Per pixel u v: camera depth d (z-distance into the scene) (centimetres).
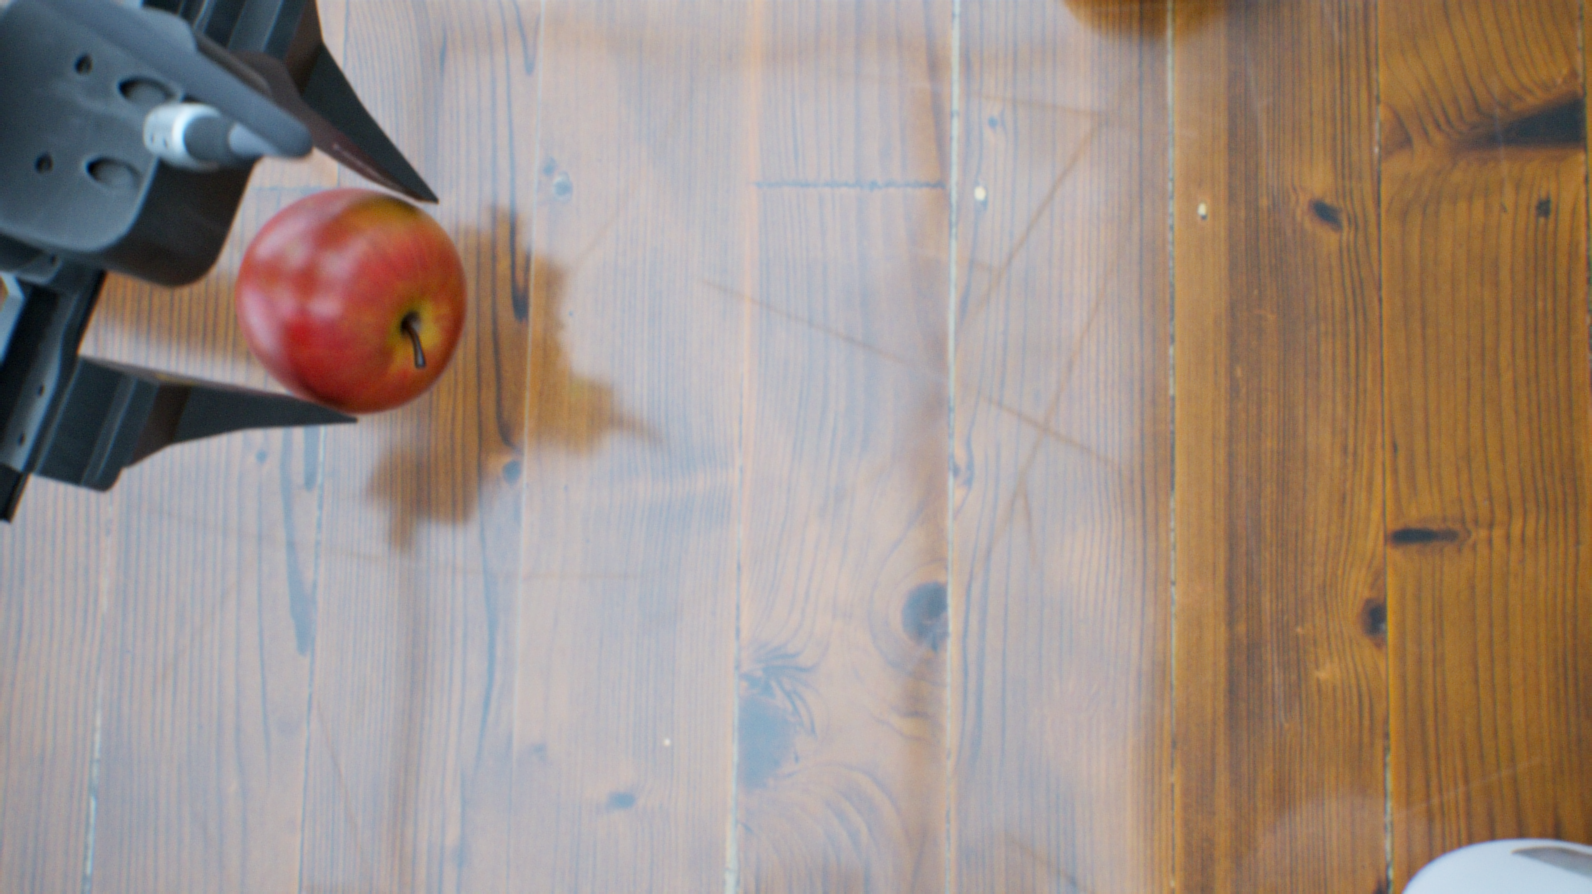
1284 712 50.8
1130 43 53.1
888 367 52.0
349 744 50.8
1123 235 52.4
